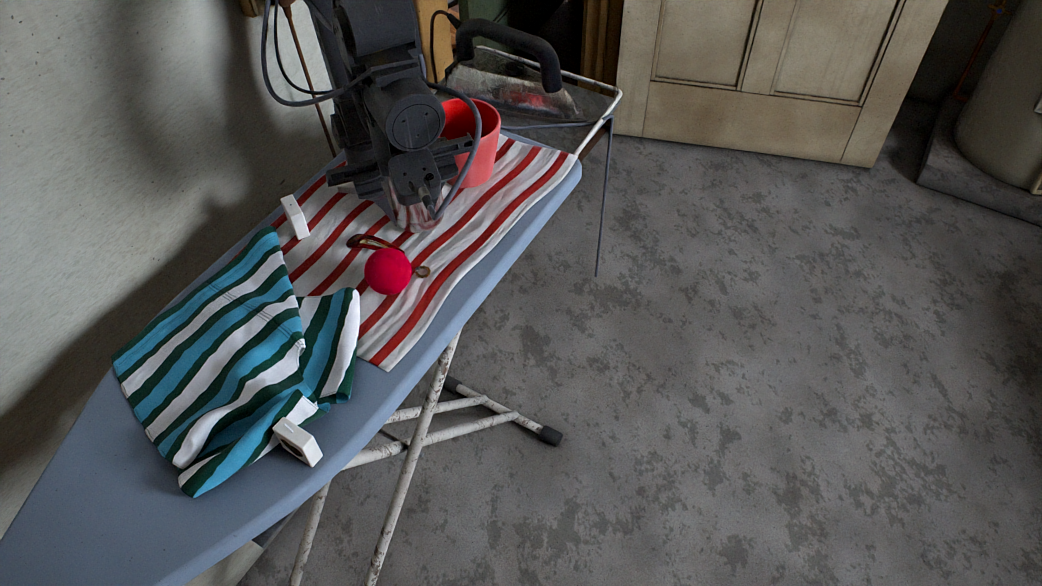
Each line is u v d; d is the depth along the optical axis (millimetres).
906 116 2532
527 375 1849
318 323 872
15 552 699
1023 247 2107
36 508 730
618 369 1855
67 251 860
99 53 796
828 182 2308
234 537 712
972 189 2200
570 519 1597
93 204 867
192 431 752
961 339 1893
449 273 931
